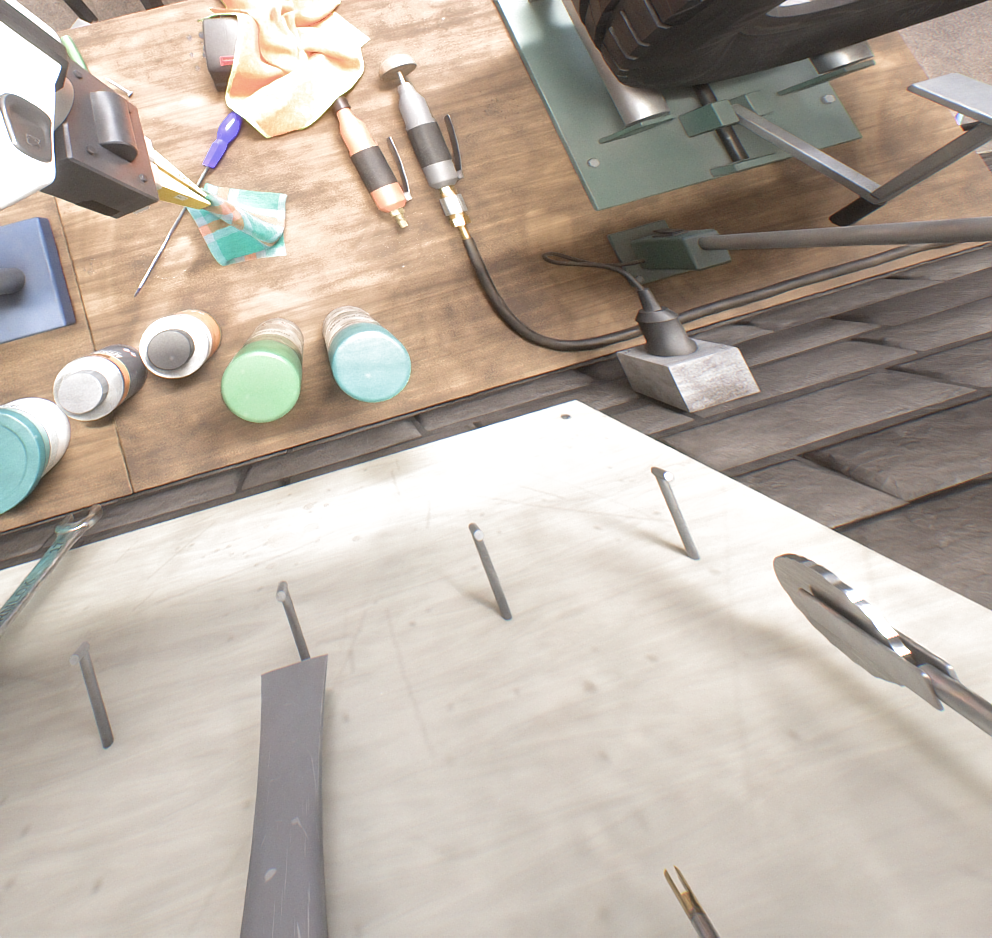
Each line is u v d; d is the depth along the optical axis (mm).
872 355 398
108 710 232
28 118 178
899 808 129
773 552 219
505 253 561
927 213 570
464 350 540
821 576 158
